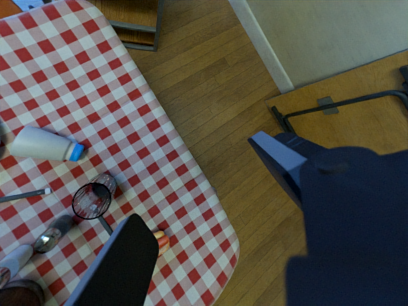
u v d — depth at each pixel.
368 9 0.826
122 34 1.128
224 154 1.289
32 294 0.360
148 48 1.200
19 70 0.409
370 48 0.885
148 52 1.223
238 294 1.217
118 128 0.448
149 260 0.076
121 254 0.067
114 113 0.448
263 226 1.311
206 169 1.245
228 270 0.482
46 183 0.404
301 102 1.201
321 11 0.965
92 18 0.442
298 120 1.279
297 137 0.060
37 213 0.396
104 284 0.057
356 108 0.996
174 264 0.454
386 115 0.924
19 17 0.409
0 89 0.399
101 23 0.447
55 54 0.428
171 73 1.249
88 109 0.437
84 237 0.412
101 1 0.930
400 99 0.843
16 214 0.388
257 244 1.285
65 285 0.397
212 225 0.477
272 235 1.321
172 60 1.260
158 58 1.236
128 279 0.064
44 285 0.389
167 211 0.459
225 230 0.484
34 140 0.356
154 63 1.226
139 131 0.456
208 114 1.288
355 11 0.862
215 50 1.352
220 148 1.286
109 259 0.062
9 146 0.395
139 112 0.458
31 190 0.397
